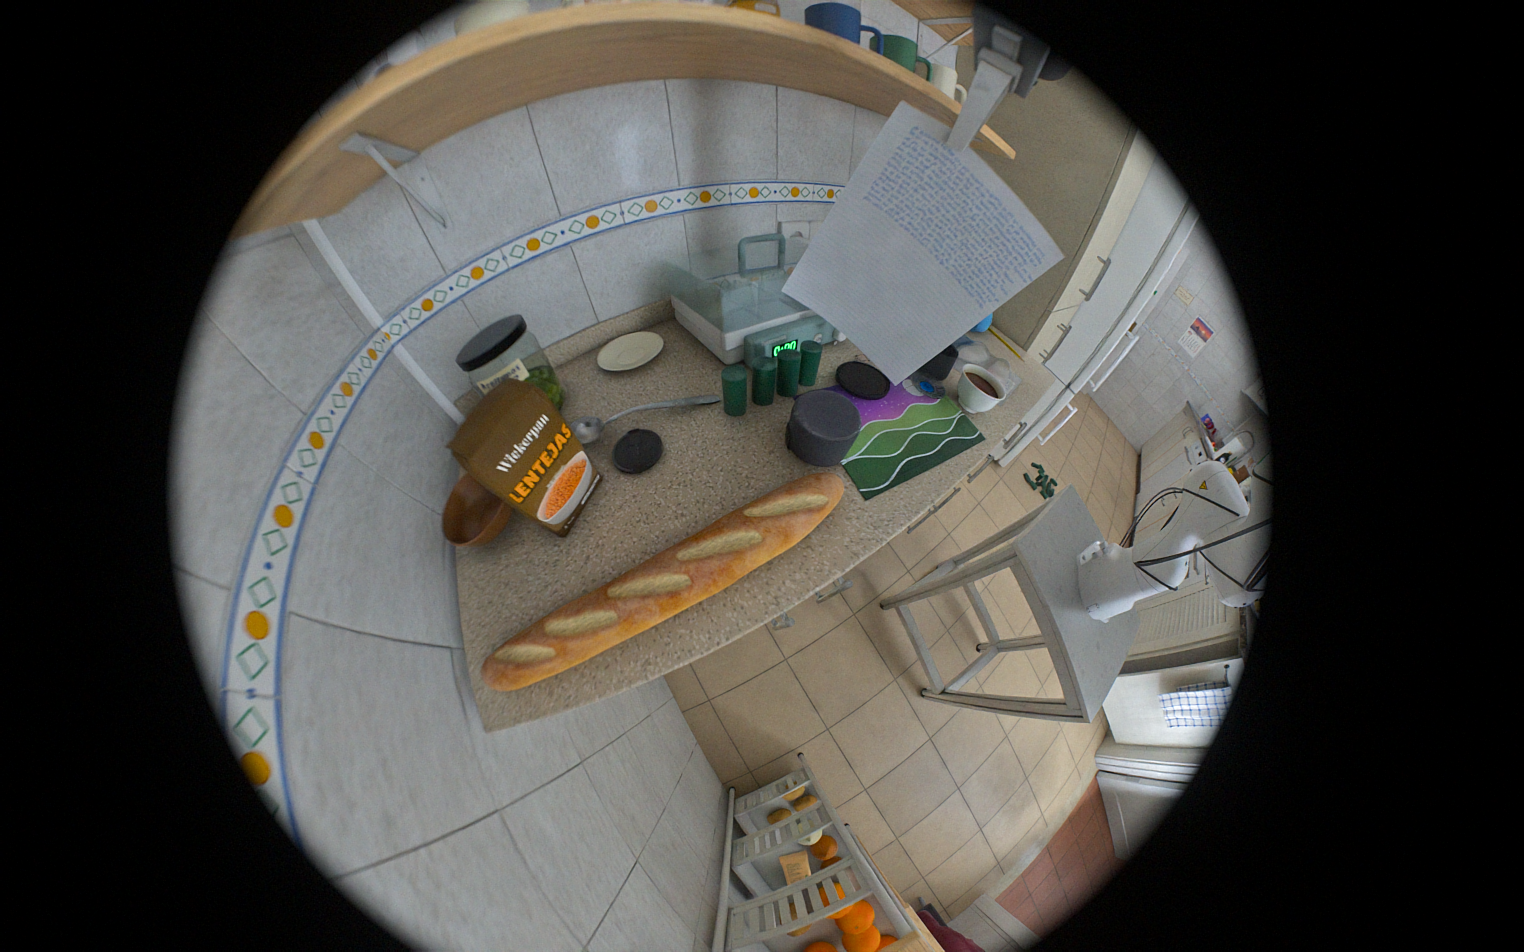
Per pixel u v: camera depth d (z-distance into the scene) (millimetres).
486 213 219
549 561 285
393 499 228
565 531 293
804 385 388
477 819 111
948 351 376
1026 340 447
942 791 577
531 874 99
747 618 246
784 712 865
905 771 667
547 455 232
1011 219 116
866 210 205
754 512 254
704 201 354
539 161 198
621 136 216
